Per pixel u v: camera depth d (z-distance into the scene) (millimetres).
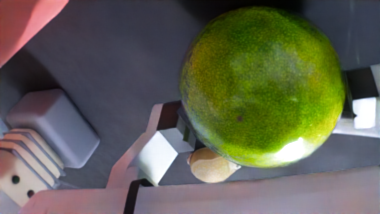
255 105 102
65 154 233
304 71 99
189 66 117
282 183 88
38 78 237
